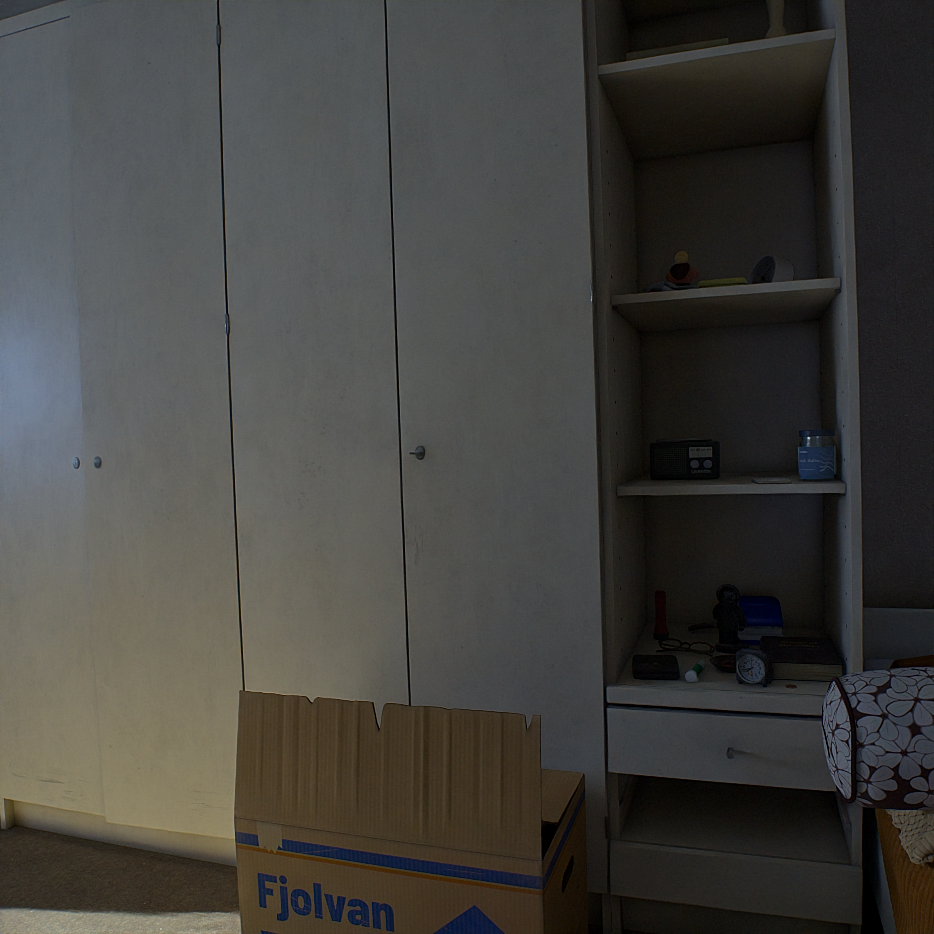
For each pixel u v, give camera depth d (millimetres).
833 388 1685
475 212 1630
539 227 1590
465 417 1656
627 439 1826
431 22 1643
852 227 1428
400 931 1295
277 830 1362
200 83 1823
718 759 1522
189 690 1895
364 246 1712
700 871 1541
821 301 1662
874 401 1950
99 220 1909
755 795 1780
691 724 1536
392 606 1726
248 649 1847
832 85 1507
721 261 2023
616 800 1610
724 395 2035
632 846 1585
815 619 1988
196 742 1896
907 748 997
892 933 1315
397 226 1686
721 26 1997
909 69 1891
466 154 1631
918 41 1881
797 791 1789
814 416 1969
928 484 1919
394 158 1682
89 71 1901
